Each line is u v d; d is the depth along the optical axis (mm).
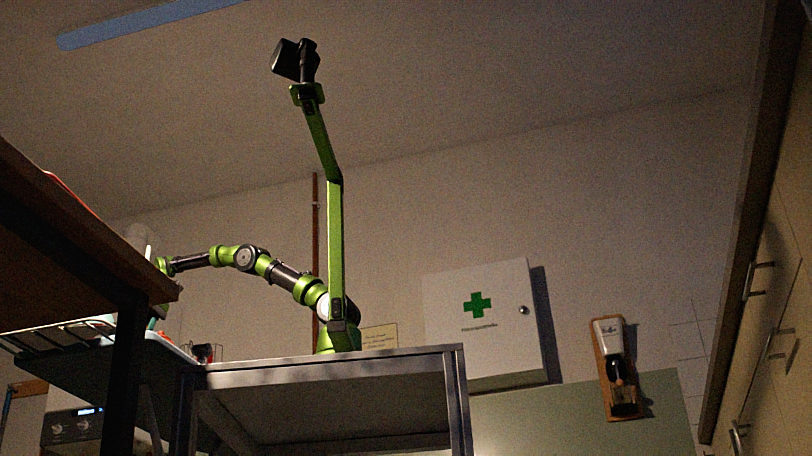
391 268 3636
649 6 3139
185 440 1454
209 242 3999
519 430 3114
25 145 3659
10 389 3813
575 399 3113
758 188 1394
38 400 3813
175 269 2139
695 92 3618
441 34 3212
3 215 1170
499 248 3534
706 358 3042
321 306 1843
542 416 3116
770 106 1193
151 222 4172
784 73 1128
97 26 2996
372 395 1694
